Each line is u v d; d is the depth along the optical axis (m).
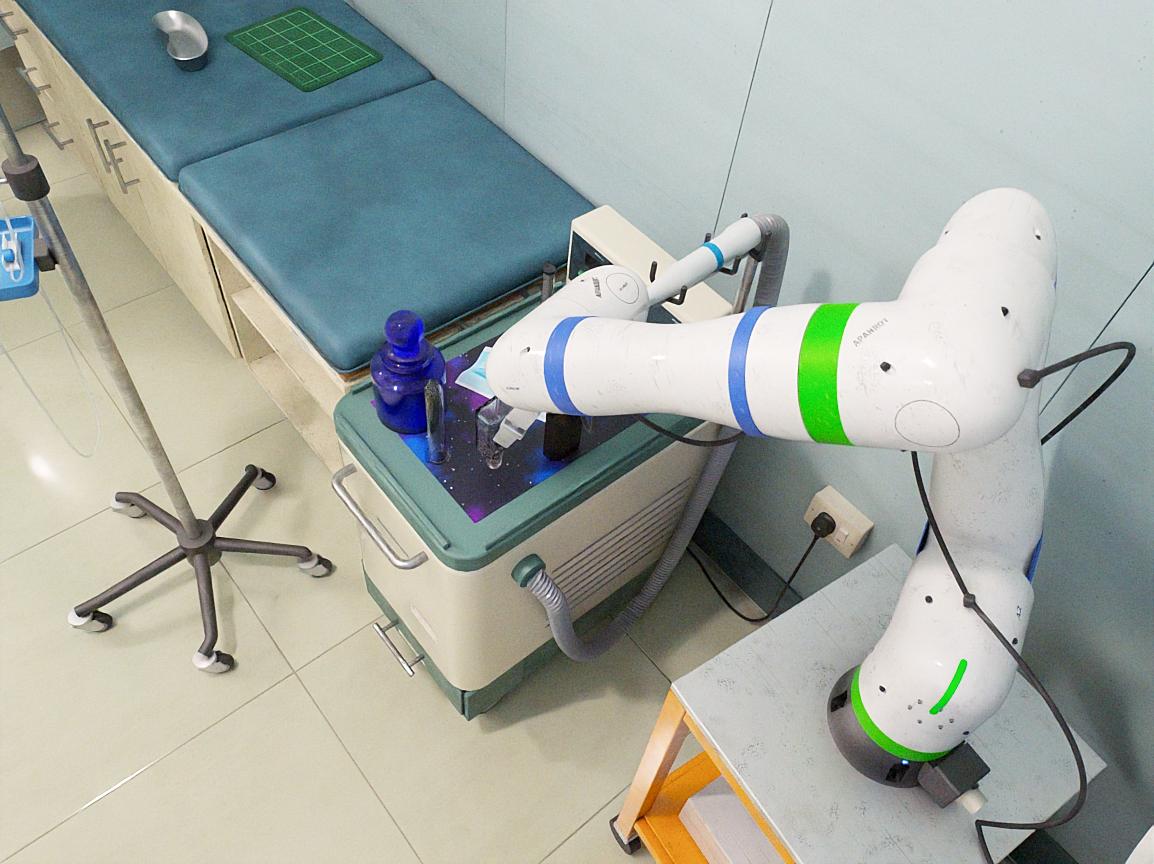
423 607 1.520
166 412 2.243
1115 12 0.941
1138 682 1.328
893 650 0.983
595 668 1.925
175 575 1.974
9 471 2.100
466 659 1.530
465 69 1.958
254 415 2.261
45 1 2.060
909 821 1.071
